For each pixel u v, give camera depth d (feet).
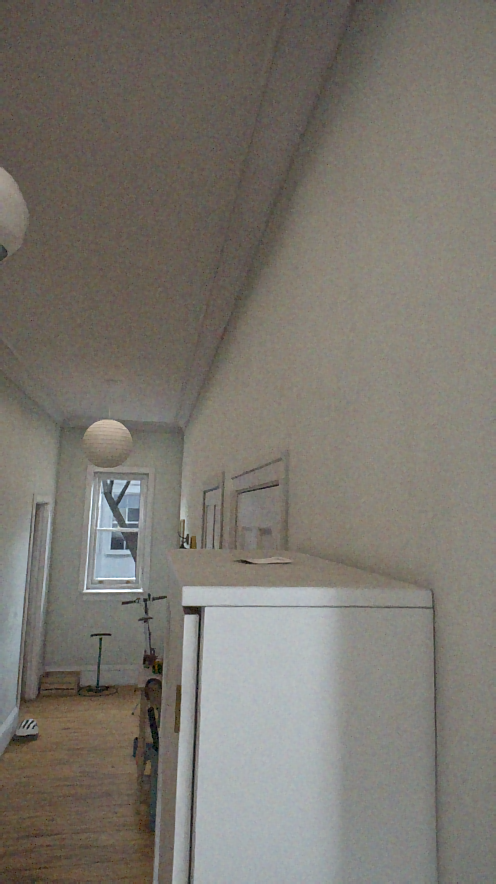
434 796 2.293
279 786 2.200
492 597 1.992
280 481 5.017
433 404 2.468
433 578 2.402
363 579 2.655
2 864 11.256
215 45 4.653
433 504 2.427
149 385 17.029
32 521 18.669
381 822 2.247
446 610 2.289
